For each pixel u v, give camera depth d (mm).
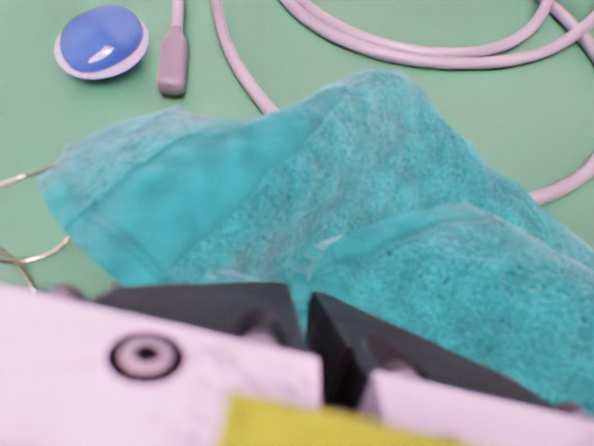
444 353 83
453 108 208
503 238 127
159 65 200
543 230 147
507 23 241
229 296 85
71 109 199
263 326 76
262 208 120
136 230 109
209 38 226
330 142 128
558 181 188
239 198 117
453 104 209
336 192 131
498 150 196
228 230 117
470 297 118
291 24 234
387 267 127
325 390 79
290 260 132
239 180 117
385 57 218
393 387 54
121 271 105
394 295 125
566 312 111
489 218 133
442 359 78
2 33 223
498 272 119
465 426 51
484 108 208
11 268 160
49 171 130
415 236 129
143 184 114
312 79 214
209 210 115
